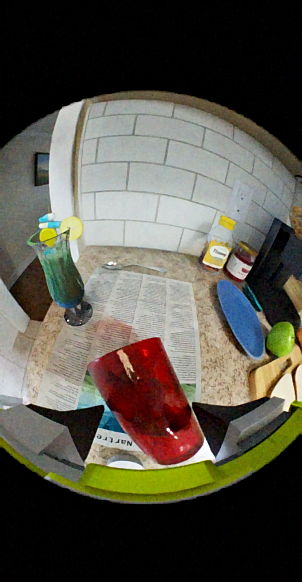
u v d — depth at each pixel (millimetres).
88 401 109
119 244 333
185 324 198
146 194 232
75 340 158
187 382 138
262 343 164
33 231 1567
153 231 305
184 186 210
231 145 88
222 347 175
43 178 1129
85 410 62
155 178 201
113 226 292
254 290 277
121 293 226
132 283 246
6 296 683
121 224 289
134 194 231
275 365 129
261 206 196
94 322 182
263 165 90
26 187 895
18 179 617
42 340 147
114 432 87
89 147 123
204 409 60
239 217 240
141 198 239
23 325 923
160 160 165
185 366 153
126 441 80
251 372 138
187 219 274
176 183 207
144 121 76
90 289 224
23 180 732
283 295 301
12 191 658
